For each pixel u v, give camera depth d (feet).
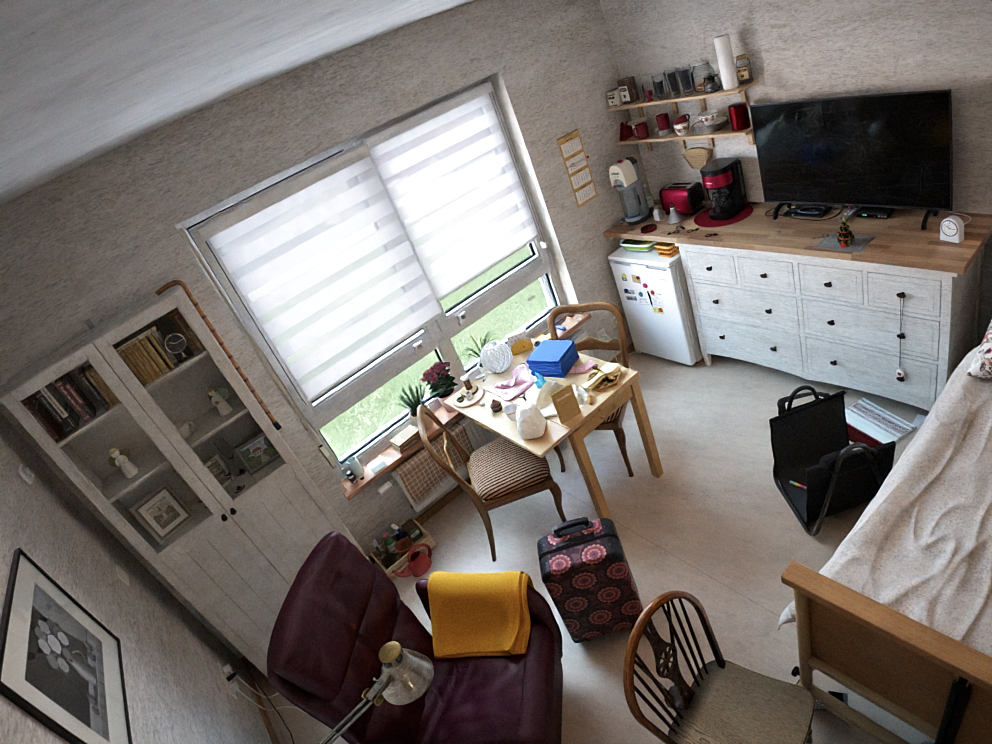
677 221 12.051
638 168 12.499
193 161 8.124
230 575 8.861
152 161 7.808
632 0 11.055
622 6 11.313
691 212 12.195
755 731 5.435
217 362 8.030
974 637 4.586
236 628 9.110
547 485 9.797
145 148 7.714
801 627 5.647
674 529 9.707
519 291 12.714
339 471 11.149
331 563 6.600
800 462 9.425
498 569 10.354
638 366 14.044
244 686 9.437
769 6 9.127
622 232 12.769
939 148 7.956
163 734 5.710
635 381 9.726
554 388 9.843
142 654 6.654
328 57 8.865
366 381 10.972
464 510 11.983
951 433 6.484
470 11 10.056
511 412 9.826
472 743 6.373
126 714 5.192
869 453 7.622
